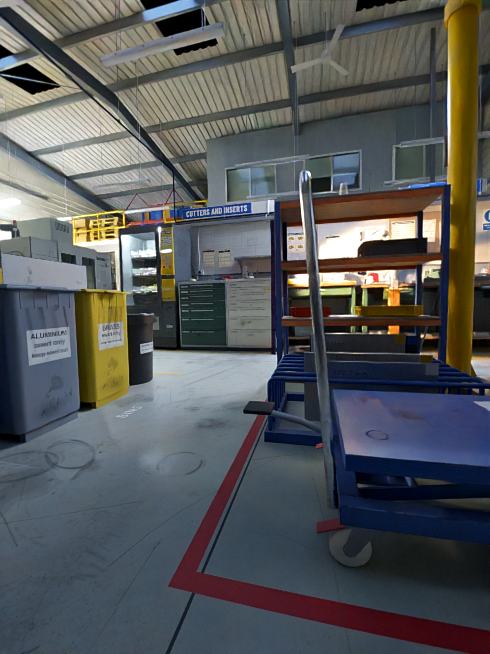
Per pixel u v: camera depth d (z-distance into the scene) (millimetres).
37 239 5386
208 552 734
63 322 1549
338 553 681
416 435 713
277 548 741
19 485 1024
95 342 1780
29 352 1360
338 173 8082
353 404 944
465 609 572
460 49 1807
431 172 5890
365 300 3463
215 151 8833
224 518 853
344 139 7921
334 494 686
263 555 721
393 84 6906
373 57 6388
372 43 6046
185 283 4050
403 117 7524
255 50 6158
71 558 718
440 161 7457
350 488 705
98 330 1803
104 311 1855
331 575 661
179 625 560
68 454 1244
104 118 8293
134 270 4547
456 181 1886
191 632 547
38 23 5198
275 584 643
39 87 6997
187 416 1658
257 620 567
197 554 727
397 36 5910
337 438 874
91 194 12691
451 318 1966
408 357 1265
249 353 3753
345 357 1331
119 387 2003
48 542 769
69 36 5514
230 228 4526
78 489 1000
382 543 746
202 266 4690
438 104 7303
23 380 1333
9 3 3722
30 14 5015
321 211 2097
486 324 3780
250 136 8539
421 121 7430
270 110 7709
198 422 1569
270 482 1024
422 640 520
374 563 688
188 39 2998
